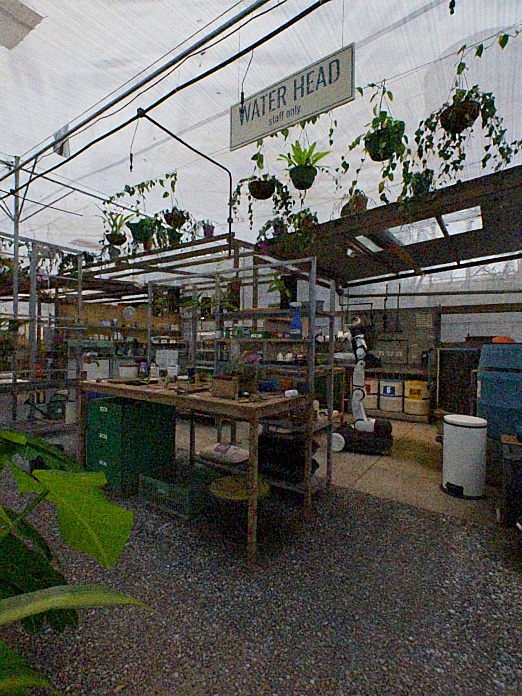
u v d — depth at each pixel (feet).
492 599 5.256
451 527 7.347
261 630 4.610
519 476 7.278
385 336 19.966
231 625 4.683
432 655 4.280
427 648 4.367
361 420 12.669
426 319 18.718
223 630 4.583
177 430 15.071
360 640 4.480
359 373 12.685
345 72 5.945
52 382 14.662
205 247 14.898
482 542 6.799
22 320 35.524
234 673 4.001
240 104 7.276
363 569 5.910
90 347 22.664
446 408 15.454
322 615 4.885
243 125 7.228
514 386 9.363
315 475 8.912
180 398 6.826
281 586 5.448
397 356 19.580
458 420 8.937
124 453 8.367
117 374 22.765
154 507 8.000
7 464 10.594
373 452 12.423
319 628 4.656
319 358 21.912
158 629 4.597
